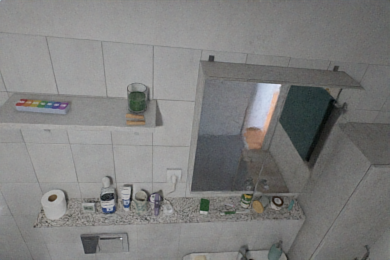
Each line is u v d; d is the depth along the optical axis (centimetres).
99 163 130.0
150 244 147.4
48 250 139.0
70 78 103.2
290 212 152.9
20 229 151.1
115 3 90.4
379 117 135.1
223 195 155.8
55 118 94.0
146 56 101.8
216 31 100.1
